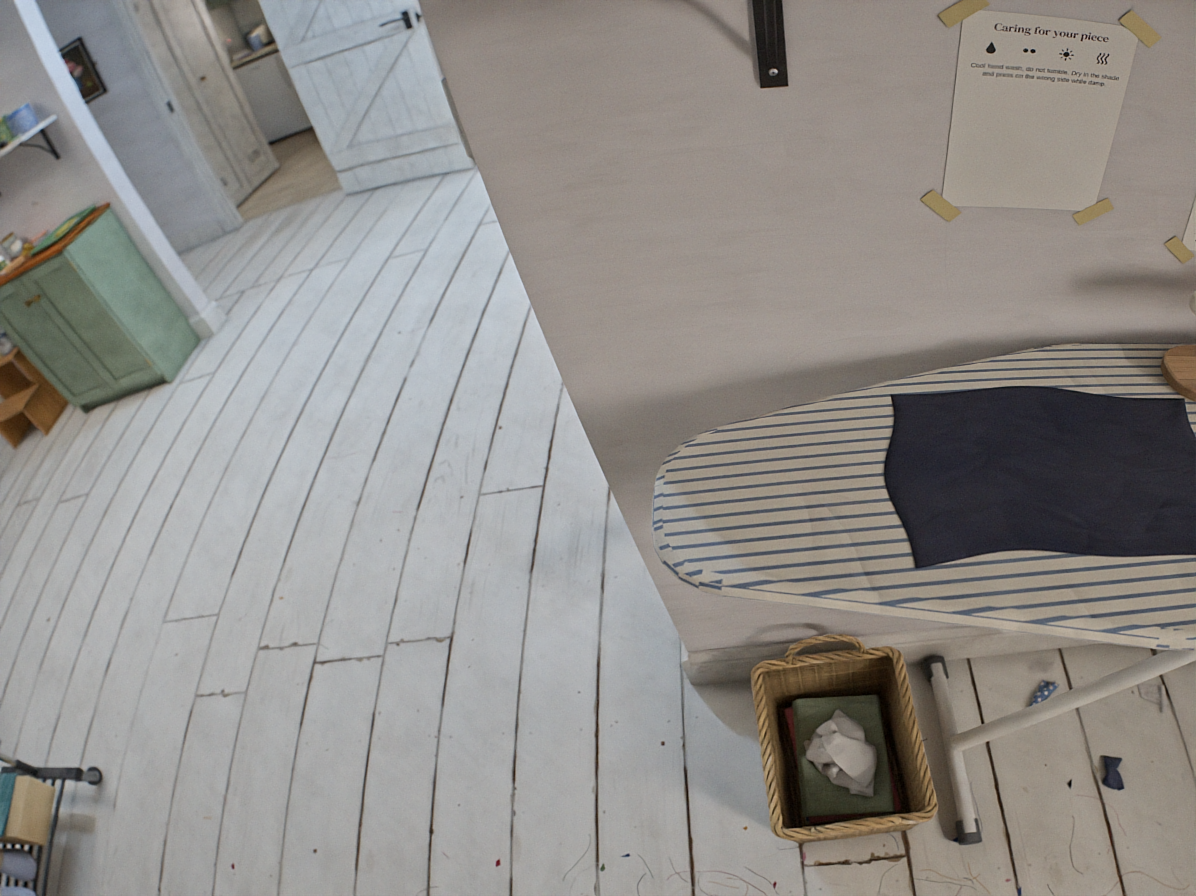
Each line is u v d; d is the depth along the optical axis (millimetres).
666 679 1533
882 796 1305
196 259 3002
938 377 716
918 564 594
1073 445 662
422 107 2718
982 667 1527
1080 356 734
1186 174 577
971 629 1434
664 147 531
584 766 1433
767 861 1326
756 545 610
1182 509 619
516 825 1367
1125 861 1296
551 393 2033
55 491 2024
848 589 585
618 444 875
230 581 1724
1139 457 653
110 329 1947
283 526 1816
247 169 3366
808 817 1318
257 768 1426
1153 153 557
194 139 2561
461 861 1325
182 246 3090
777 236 632
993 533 609
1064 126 533
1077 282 706
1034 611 569
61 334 1870
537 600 1648
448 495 1837
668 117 504
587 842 1349
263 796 1390
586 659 1563
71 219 1695
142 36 1862
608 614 1621
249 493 1900
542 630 1604
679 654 1563
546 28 410
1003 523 614
